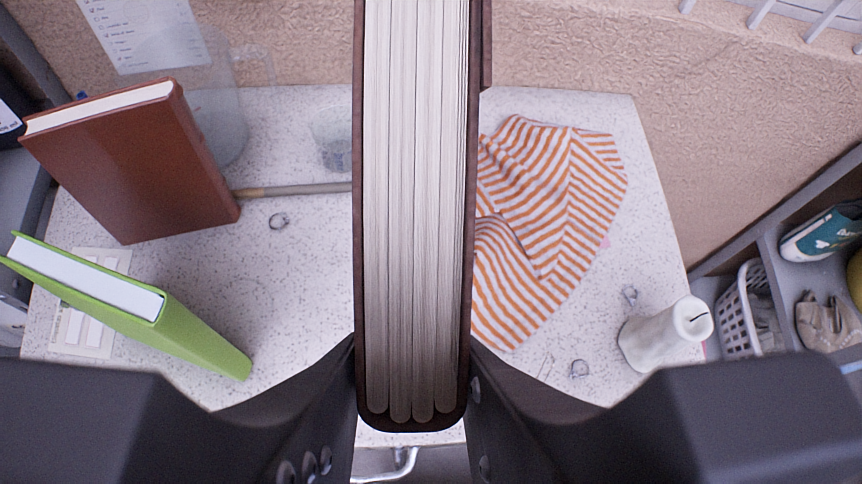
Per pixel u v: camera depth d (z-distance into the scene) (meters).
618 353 0.508
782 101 0.674
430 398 0.122
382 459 1.260
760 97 0.669
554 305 0.523
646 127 0.750
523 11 0.533
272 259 0.520
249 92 0.612
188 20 0.501
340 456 0.106
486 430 0.100
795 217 1.106
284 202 0.549
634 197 0.594
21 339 0.788
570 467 0.053
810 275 1.030
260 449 0.055
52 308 0.469
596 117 0.644
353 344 0.127
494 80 0.644
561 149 0.578
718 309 1.356
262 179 0.559
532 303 0.522
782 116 0.712
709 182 0.924
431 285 0.115
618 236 0.568
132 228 0.481
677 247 0.570
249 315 0.492
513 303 0.518
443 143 0.108
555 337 0.510
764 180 0.920
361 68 0.102
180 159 0.406
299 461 0.070
